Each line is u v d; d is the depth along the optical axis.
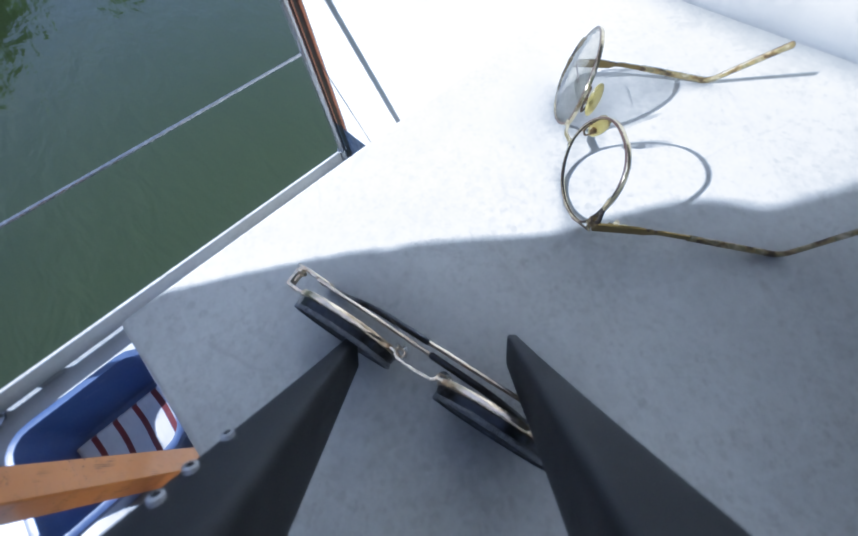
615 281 0.169
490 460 0.136
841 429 0.137
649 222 0.184
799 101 0.222
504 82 0.241
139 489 0.445
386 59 0.643
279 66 0.808
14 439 0.704
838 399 0.142
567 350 0.154
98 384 0.767
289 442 0.069
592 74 0.182
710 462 0.133
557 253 0.177
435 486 0.133
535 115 0.225
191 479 0.057
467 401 0.105
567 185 0.197
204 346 0.161
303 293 0.126
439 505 0.130
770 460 0.133
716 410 0.141
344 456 0.138
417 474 0.135
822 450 0.134
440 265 0.176
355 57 0.717
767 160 0.201
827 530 0.122
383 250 0.182
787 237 0.177
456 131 0.220
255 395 0.150
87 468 0.376
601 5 0.281
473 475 0.134
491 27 0.434
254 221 1.042
